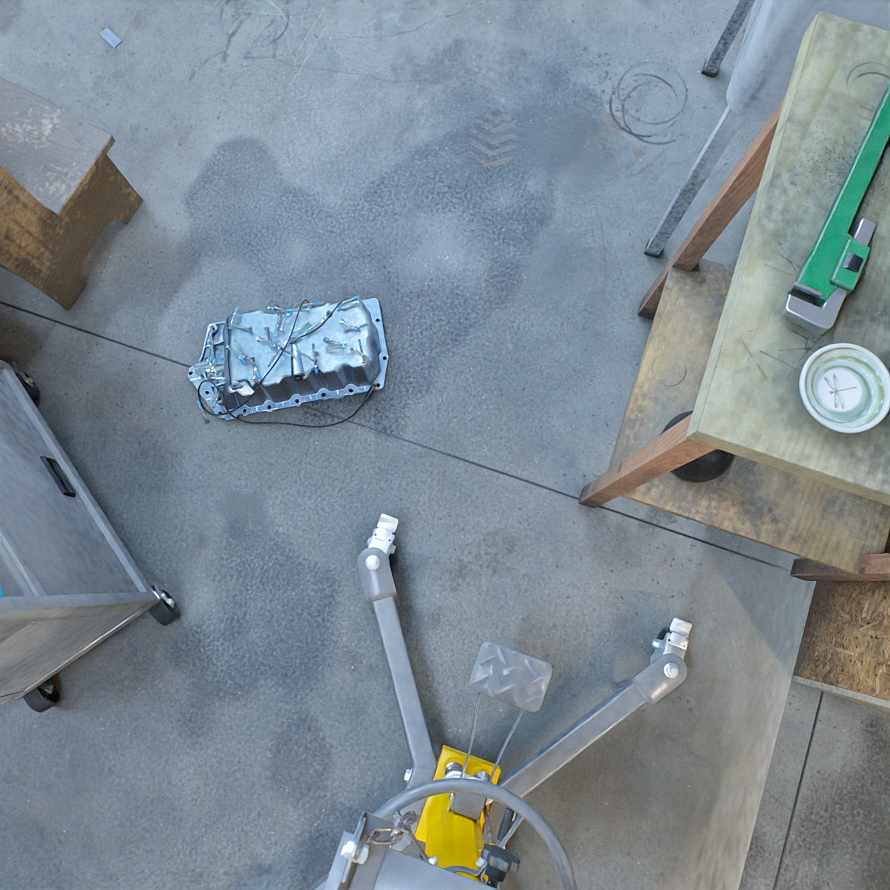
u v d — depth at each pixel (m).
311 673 1.576
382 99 1.814
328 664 1.579
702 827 1.522
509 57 1.834
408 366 1.695
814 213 0.835
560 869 1.037
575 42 1.841
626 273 1.734
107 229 1.754
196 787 1.536
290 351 1.576
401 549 1.622
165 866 1.510
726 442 0.793
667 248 1.745
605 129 1.799
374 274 1.734
